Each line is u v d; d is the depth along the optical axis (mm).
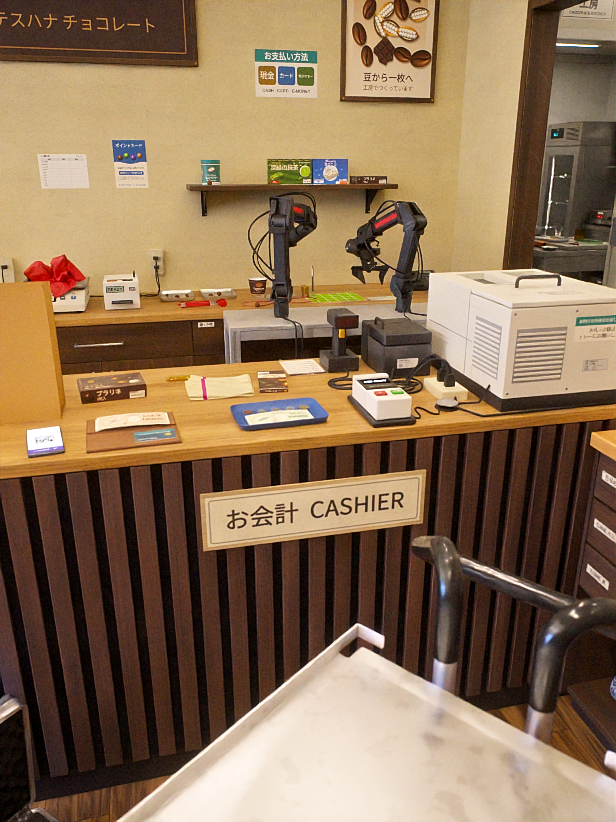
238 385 1784
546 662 671
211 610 1555
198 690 1642
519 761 659
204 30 3043
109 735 1604
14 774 1471
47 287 1551
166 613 1547
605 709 1798
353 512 1552
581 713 1880
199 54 3070
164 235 3298
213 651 1594
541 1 2709
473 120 3341
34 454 1356
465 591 1719
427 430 1530
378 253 2968
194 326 2930
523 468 1633
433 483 1603
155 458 1396
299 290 3419
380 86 3292
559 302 1546
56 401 1549
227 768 652
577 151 6932
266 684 1666
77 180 3123
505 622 1788
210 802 617
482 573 907
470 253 3487
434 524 1641
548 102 2921
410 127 3407
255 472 1463
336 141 3344
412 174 3490
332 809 611
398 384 1749
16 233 3137
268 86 3184
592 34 3463
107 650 1524
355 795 624
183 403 1665
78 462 1359
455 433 1551
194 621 1572
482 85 3228
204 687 1643
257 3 3058
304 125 3282
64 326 2793
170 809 611
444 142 3474
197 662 1613
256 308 2997
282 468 1475
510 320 1529
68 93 2998
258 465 1459
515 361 1566
